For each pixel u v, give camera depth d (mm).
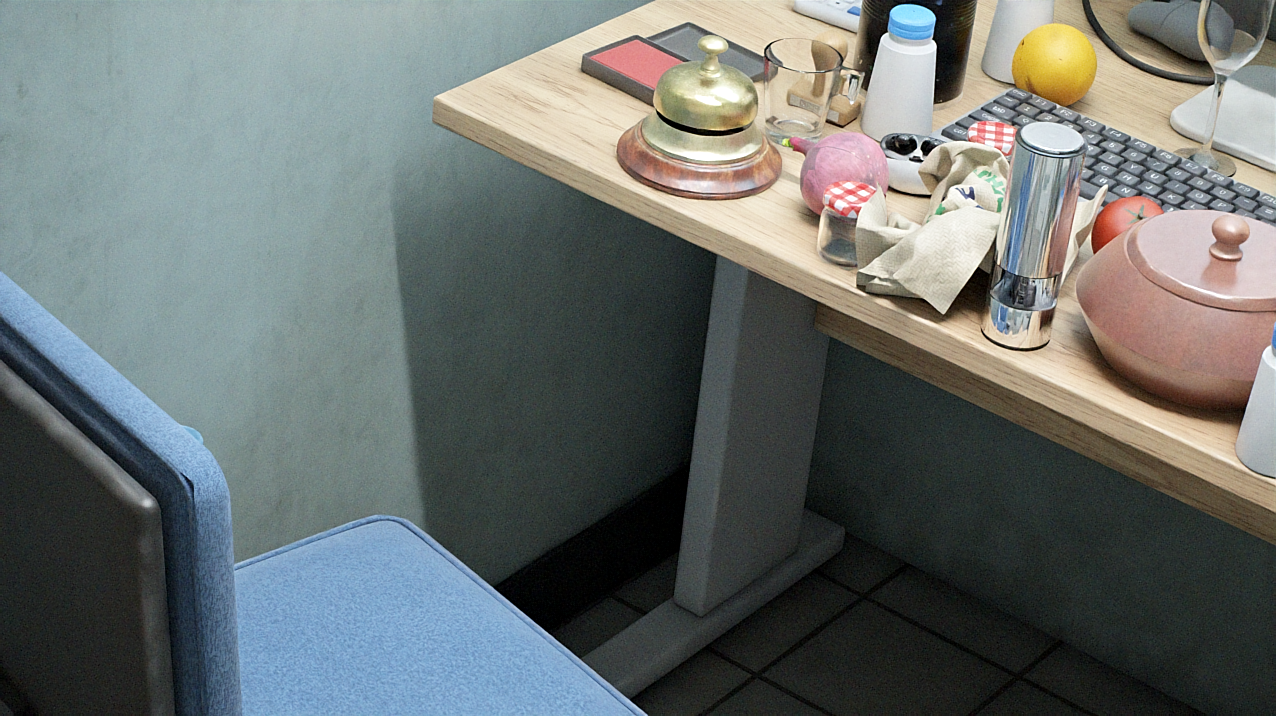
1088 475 3099
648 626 3077
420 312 2713
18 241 2244
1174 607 3089
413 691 2251
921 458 3233
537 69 2561
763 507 3112
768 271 2330
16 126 2194
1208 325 2140
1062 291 2314
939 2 2515
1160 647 3119
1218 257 2186
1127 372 2190
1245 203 2424
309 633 2285
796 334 3020
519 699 2256
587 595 3156
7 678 1951
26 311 1825
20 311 1825
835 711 3052
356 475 2731
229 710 1794
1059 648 3188
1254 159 2538
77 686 1857
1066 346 2240
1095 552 3129
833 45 2497
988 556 3222
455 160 2664
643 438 3139
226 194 2422
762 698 3058
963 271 2225
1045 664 3160
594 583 3159
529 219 2799
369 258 2616
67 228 2283
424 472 2822
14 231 2236
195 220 2403
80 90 2235
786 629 3166
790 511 3167
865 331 3002
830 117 2521
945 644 3173
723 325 2928
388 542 2418
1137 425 2161
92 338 2357
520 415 2922
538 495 3010
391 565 2381
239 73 2376
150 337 2414
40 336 1804
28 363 1810
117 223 2327
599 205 2889
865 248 2279
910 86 2482
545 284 2866
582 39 2623
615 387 3050
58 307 2310
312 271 2556
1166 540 3065
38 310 1827
